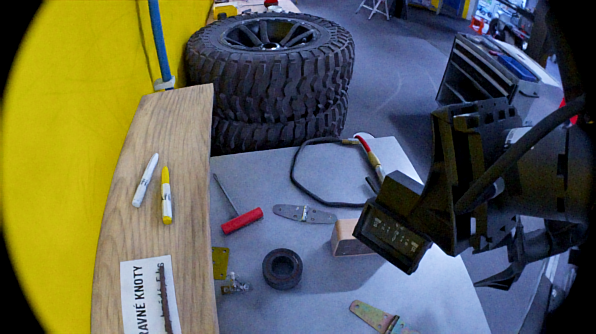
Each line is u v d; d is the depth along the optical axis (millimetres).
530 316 331
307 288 468
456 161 144
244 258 505
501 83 1493
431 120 156
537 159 101
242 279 475
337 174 663
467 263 1385
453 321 403
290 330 411
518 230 322
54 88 197
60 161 213
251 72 773
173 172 359
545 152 96
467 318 402
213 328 223
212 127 977
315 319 426
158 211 313
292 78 799
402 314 426
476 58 1693
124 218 301
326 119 995
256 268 492
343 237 461
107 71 334
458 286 455
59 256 182
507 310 1111
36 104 165
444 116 145
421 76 3034
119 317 212
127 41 404
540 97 3344
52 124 198
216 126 988
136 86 466
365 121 2300
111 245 271
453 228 154
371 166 686
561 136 88
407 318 420
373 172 672
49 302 141
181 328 218
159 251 276
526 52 2102
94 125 299
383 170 646
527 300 1121
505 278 306
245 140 967
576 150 75
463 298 435
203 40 898
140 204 318
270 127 925
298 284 473
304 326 417
